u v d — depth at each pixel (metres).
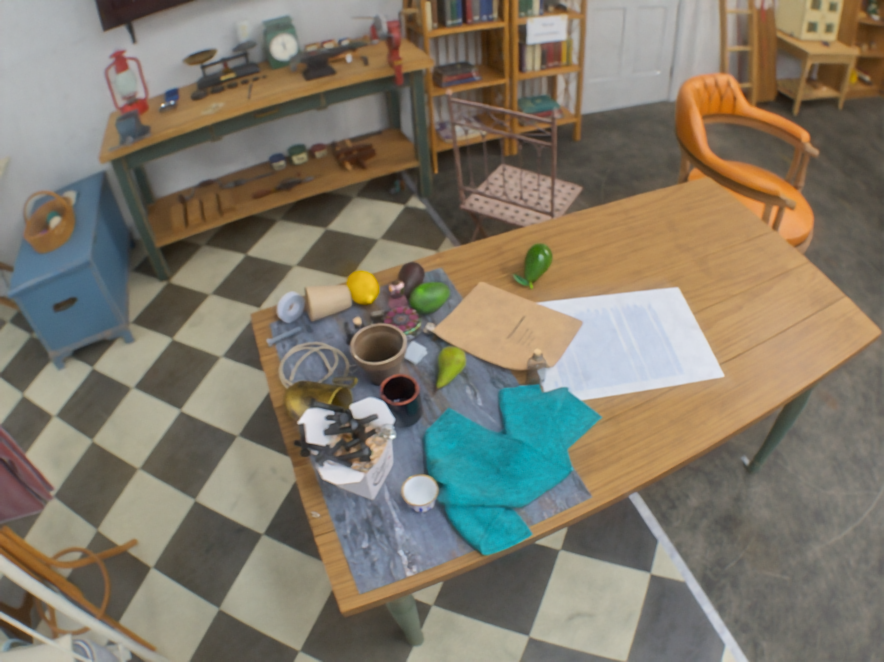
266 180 2.901
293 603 1.625
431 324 1.324
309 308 1.405
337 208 3.055
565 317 1.349
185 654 1.485
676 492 1.815
